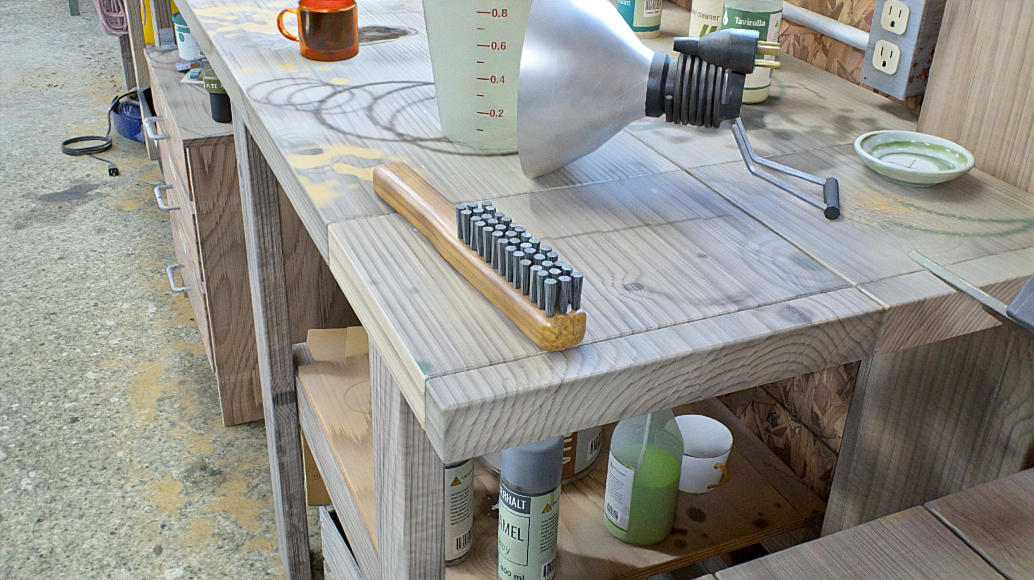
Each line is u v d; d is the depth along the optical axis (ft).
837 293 2.218
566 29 2.427
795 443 4.269
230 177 5.980
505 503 3.486
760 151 2.953
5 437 6.592
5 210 9.547
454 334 2.019
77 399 6.979
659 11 3.965
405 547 2.817
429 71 3.523
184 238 6.974
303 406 4.836
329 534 4.979
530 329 1.979
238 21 4.014
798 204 2.630
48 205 9.673
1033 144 2.722
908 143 2.911
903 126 3.182
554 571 3.685
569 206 2.573
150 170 10.485
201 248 6.111
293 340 6.669
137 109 11.394
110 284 8.386
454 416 1.816
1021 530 2.386
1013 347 2.898
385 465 2.854
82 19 15.467
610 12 2.528
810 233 2.480
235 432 6.715
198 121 6.000
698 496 4.142
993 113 2.823
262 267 4.571
